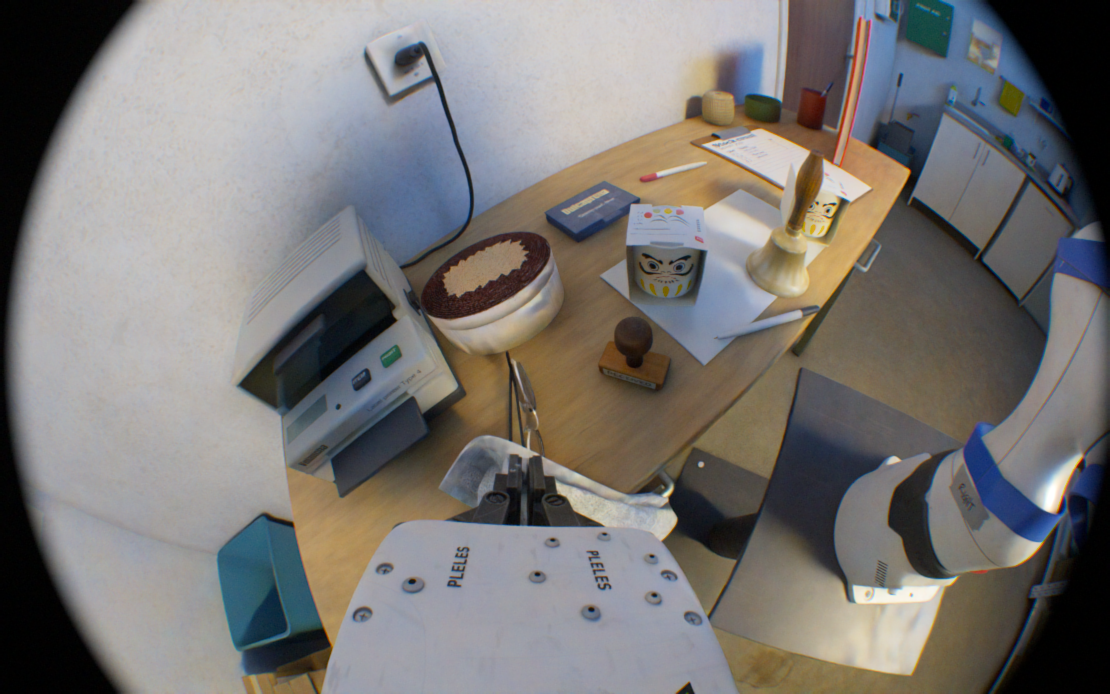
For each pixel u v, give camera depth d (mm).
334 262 244
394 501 283
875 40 656
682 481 989
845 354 1056
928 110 927
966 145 656
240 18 104
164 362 282
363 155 350
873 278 1191
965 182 816
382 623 51
